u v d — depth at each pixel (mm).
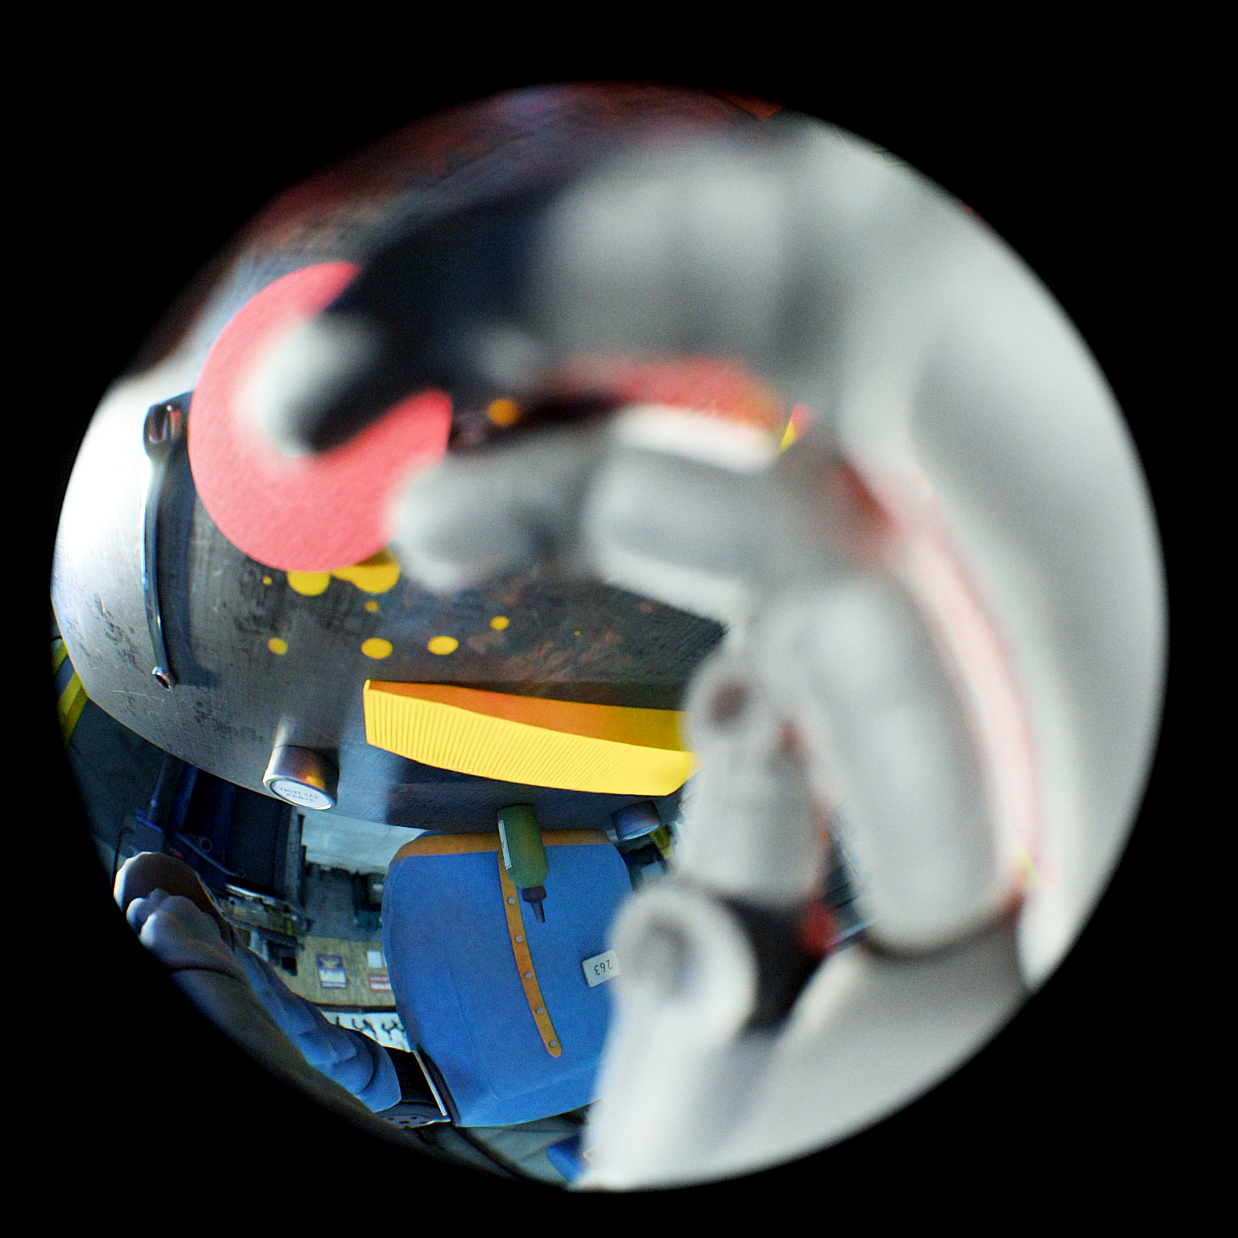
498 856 321
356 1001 1492
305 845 2113
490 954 224
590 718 199
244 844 625
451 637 140
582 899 342
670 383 94
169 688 66
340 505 80
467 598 129
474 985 183
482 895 277
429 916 229
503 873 308
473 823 306
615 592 154
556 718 184
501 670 164
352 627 116
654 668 207
